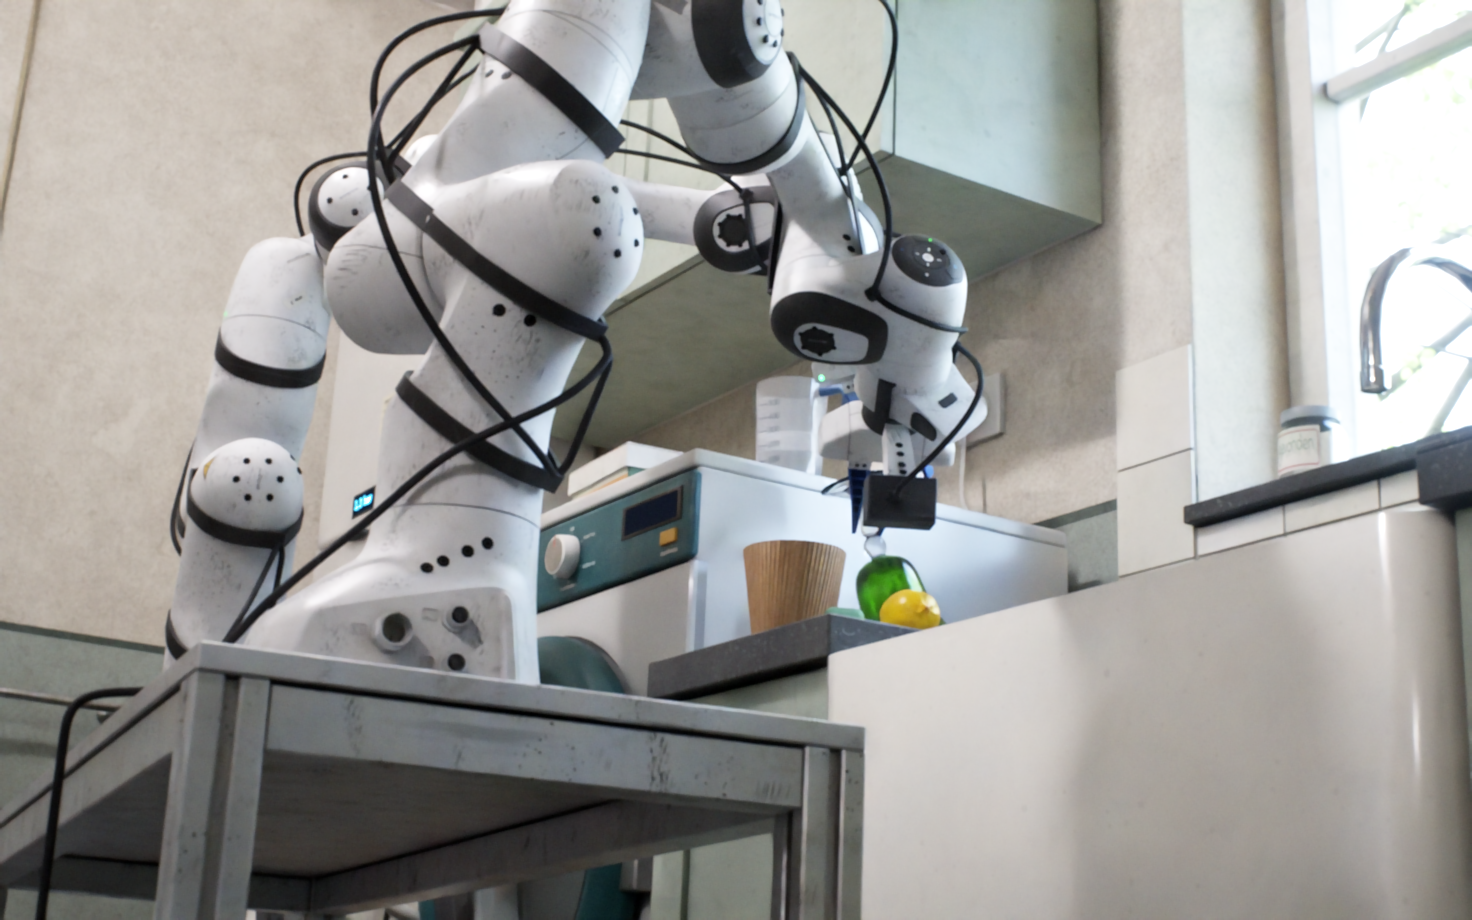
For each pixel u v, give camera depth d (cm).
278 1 405.1
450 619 126.7
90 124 377.5
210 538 199.3
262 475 197.8
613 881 208.9
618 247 134.7
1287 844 130.2
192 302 380.2
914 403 196.3
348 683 109.1
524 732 112.8
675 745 116.4
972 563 236.1
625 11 151.4
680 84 162.2
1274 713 133.3
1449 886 121.0
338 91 407.7
